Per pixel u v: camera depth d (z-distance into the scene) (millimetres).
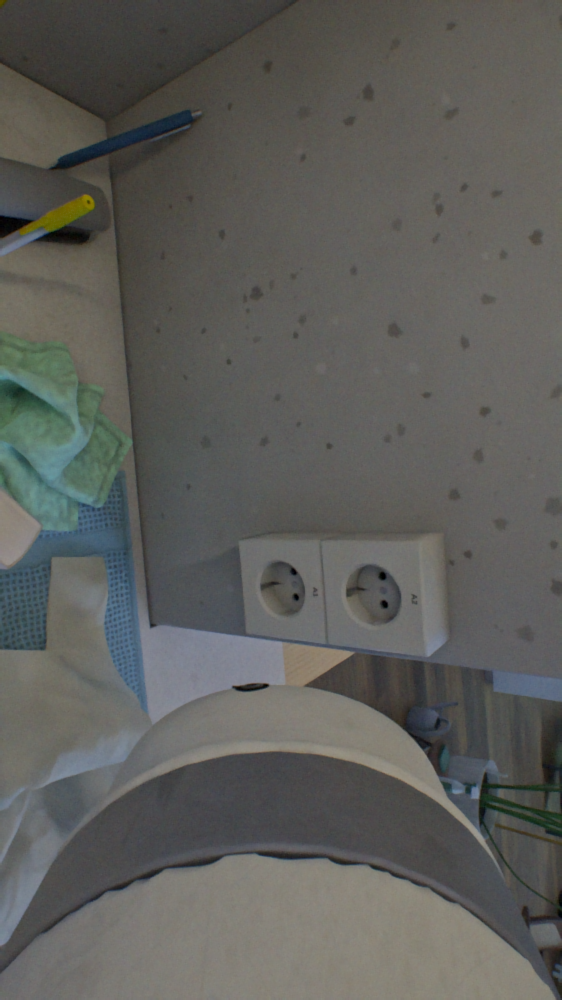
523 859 5391
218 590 490
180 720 122
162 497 518
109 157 517
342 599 373
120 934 54
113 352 512
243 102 430
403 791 79
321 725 115
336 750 84
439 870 66
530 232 328
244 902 55
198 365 479
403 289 374
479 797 3155
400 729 131
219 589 489
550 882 6330
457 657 376
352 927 53
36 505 432
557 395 328
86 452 479
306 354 419
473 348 352
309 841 64
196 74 453
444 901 62
